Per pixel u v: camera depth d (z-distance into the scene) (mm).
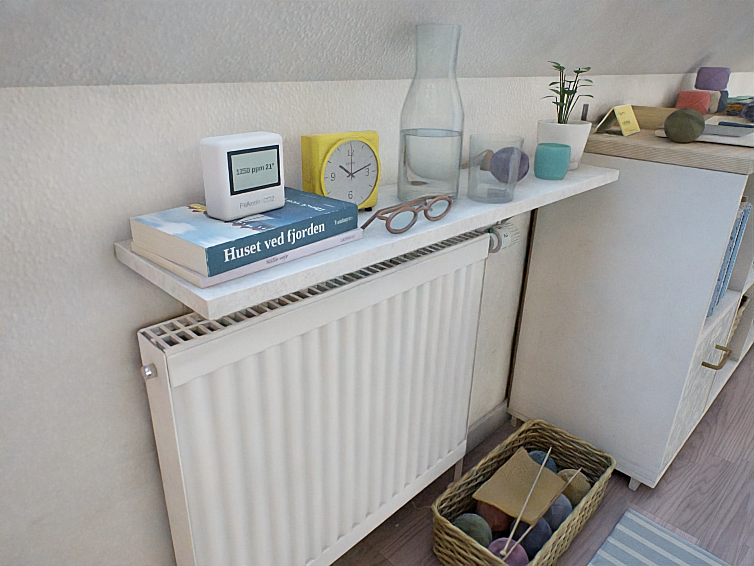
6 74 460
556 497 1102
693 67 1707
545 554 961
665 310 1080
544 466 1210
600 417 1247
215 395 616
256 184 532
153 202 595
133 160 566
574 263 1192
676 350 1085
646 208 1054
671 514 1185
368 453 884
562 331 1259
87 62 493
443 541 1027
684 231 1016
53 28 447
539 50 989
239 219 530
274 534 766
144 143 569
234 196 516
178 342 572
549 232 1215
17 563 604
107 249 574
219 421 631
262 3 544
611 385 1206
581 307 1208
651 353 1123
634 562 1061
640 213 1065
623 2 1006
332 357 741
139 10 476
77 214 542
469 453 1351
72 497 629
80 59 486
